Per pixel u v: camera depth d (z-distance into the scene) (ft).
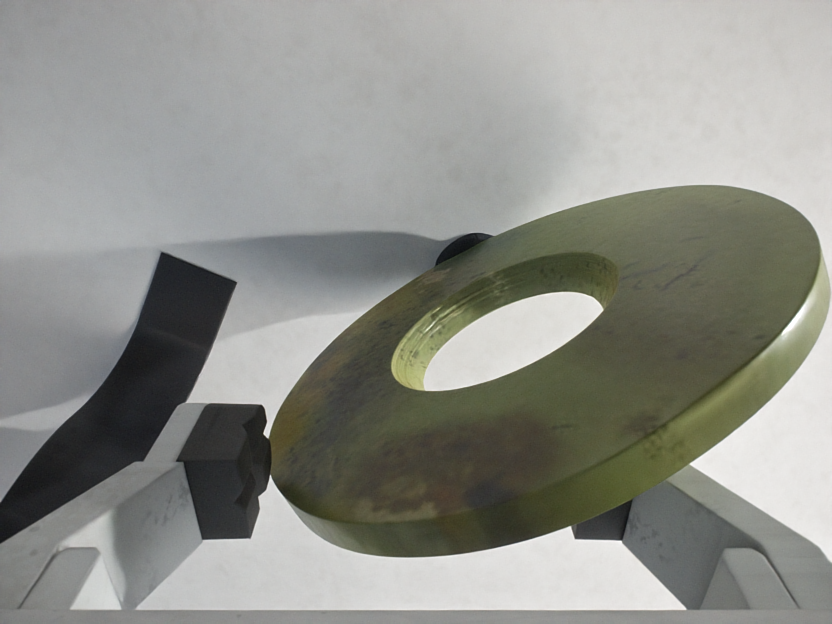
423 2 0.536
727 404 0.246
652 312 0.320
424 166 0.586
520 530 0.250
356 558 0.744
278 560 0.736
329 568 0.746
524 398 0.306
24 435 0.652
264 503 0.706
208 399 0.654
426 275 0.593
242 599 0.753
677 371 0.266
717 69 0.575
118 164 0.564
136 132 0.555
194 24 0.528
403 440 0.327
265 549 0.729
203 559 0.727
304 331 0.636
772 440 0.731
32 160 0.557
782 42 0.571
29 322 0.609
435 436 0.315
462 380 0.670
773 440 0.731
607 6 0.549
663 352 0.283
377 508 0.283
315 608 0.767
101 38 0.526
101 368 0.632
